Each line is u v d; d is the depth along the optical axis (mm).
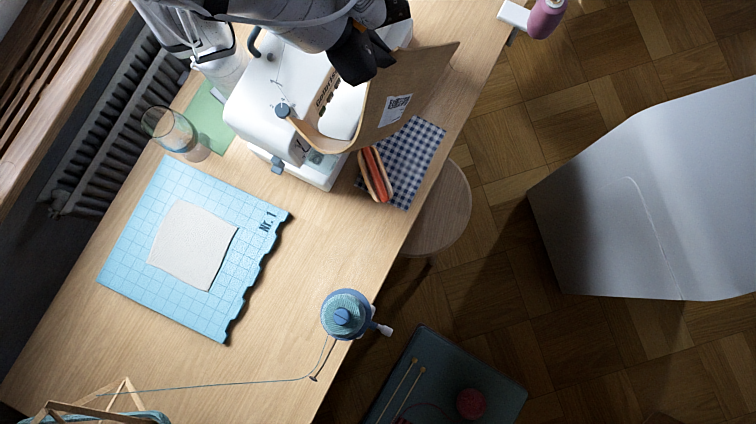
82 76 951
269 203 1056
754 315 1731
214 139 1092
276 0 414
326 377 1016
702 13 1891
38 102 944
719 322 1730
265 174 1079
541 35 1081
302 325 1032
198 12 374
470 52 1109
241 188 1076
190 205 1056
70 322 1043
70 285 1054
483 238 1788
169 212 1055
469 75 1101
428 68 740
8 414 1512
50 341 1038
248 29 1128
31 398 1023
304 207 1067
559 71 1872
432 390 1377
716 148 927
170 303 1030
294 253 1053
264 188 1075
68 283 1055
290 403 1010
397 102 732
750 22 1882
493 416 1364
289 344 1027
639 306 1743
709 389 1700
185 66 1287
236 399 1013
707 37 1878
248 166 1083
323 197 1069
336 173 1037
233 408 1011
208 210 1056
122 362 1029
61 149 1197
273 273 1048
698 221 913
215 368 1023
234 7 398
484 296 1759
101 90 1226
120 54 1229
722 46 1871
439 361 1388
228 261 1040
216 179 1066
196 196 1061
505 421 1362
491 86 1869
